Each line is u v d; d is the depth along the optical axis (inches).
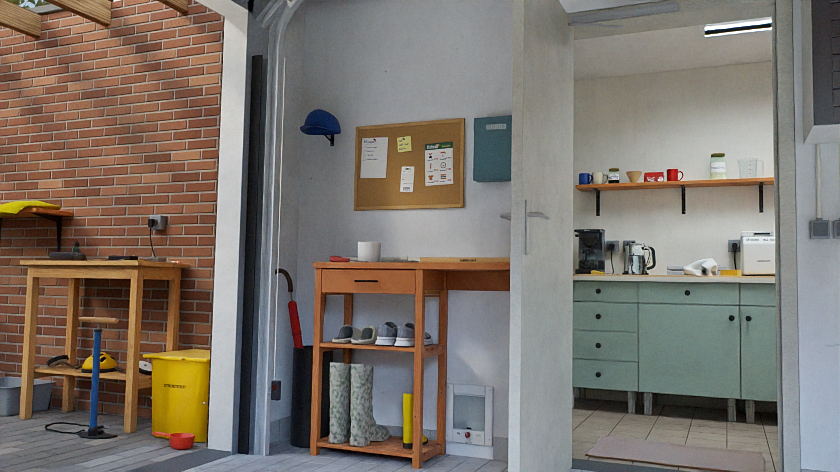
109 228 172.35
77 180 177.80
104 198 173.73
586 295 187.14
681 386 176.38
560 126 118.95
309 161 151.14
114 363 160.31
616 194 208.31
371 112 146.06
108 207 173.08
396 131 143.04
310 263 149.23
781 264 114.39
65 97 181.56
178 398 141.01
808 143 113.57
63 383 170.28
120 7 176.44
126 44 174.49
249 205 134.35
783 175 115.20
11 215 179.82
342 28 150.27
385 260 136.72
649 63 198.66
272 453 131.90
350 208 146.39
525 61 98.45
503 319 131.90
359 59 148.09
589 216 210.95
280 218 144.97
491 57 136.56
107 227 172.88
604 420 172.33
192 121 164.57
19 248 184.34
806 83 109.36
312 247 149.32
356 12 149.20
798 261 113.46
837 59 100.81
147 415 163.56
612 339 183.72
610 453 136.23
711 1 121.48
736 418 178.70
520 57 97.70
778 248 116.27
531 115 101.21
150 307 165.53
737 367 171.73
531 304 100.16
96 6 173.35
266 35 141.02
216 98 162.27
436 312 137.26
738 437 155.07
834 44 101.09
